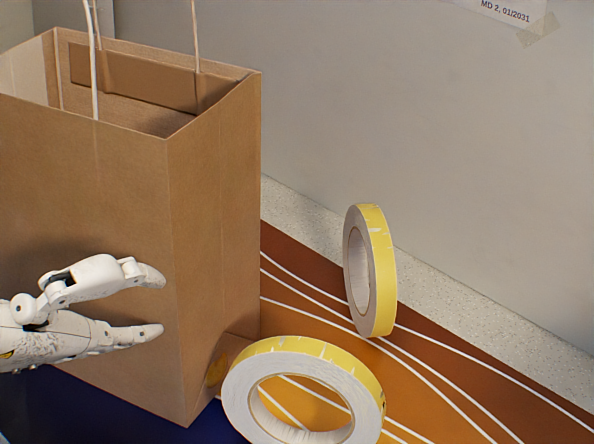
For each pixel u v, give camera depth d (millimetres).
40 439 656
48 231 638
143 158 552
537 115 720
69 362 714
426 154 830
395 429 691
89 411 688
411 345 780
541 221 760
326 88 893
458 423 698
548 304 790
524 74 714
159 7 1049
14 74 669
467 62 752
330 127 912
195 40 636
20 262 676
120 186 575
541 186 746
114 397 705
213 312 667
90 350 523
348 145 903
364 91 856
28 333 469
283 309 816
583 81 674
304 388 728
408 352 771
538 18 680
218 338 689
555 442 680
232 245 666
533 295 799
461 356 769
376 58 828
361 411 605
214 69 645
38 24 1301
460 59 756
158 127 699
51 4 1247
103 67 691
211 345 680
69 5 1209
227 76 643
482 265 832
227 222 647
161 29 1063
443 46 764
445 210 840
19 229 655
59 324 492
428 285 858
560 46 677
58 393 703
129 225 590
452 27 749
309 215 955
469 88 762
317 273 865
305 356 590
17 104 585
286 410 705
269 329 790
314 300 829
